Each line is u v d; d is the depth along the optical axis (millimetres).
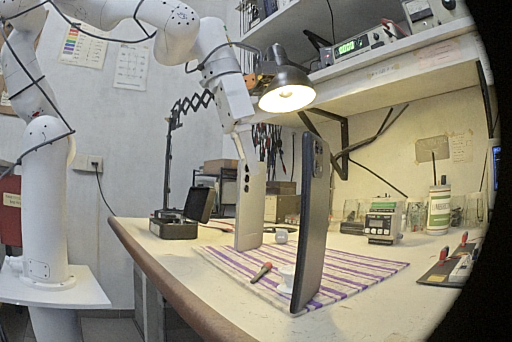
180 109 957
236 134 479
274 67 458
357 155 890
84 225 1341
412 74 408
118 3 427
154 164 1579
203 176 1656
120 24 1565
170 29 418
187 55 508
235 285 292
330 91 623
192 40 455
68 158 478
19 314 967
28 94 401
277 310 215
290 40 1005
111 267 1373
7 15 351
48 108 475
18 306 989
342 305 204
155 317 728
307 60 1158
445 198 404
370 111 848
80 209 1343
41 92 424
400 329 124
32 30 447
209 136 1769
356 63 523
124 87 1539
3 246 1074
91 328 1117
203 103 866
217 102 537
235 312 215
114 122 1495
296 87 667
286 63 623
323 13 787
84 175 1380
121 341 1056
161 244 504
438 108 586
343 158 932
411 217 559
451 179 523
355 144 878
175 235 557
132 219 821
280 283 283
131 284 1409
